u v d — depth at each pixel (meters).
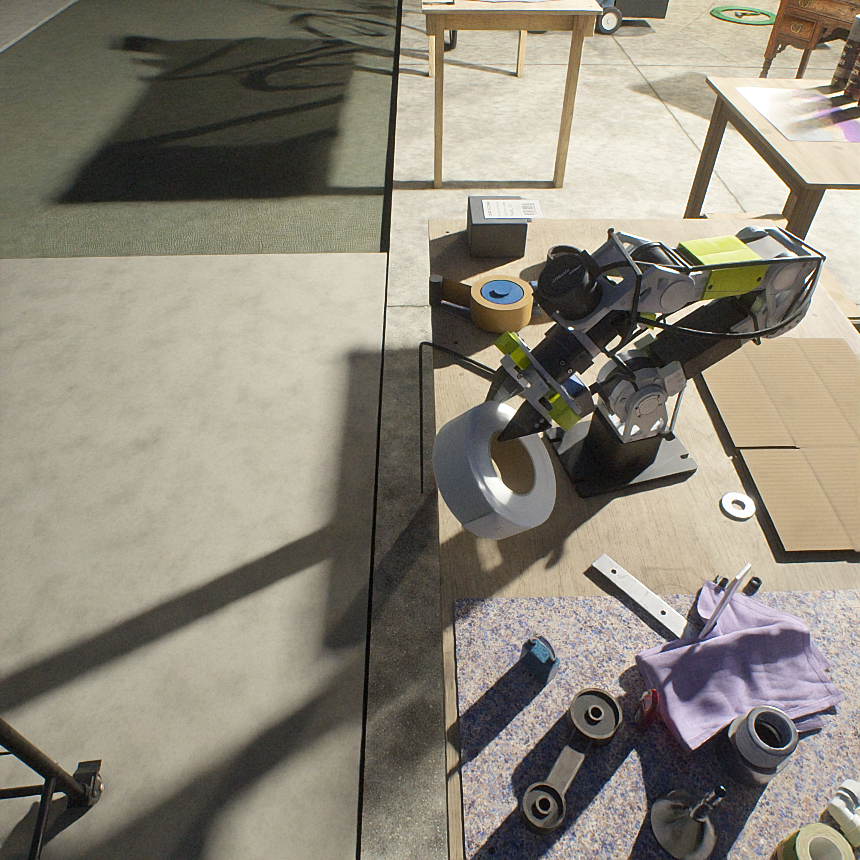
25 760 1.105
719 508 0.880
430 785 1.371
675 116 4.004
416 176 3.387
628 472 0.912
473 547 0.836
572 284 0.676
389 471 1.982
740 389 1.036
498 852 0.598
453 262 1.308
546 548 0.835
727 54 4.928
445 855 1.280
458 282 1.162
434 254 1.329
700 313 0.830
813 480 0.904
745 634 0.707
